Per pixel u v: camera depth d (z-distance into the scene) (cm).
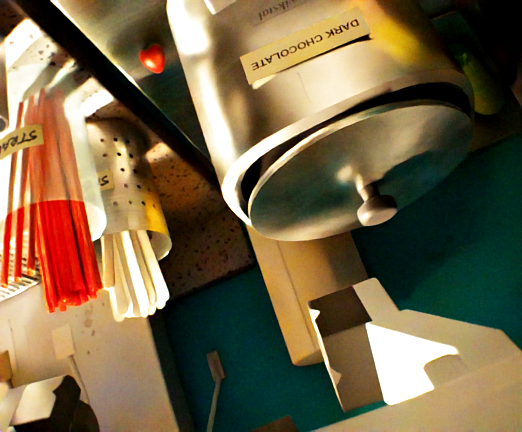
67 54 46.8
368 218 38.3
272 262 66.0
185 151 71.9
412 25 33.4
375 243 79.4
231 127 34.6
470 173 78.1
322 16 34.2
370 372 9.4
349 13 33.5
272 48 34.4
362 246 79.8
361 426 5.6
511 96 76.9
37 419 9.0
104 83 52.9
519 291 70.6
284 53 34.0
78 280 42.7
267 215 39.3
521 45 36.6
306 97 32.6
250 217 39.0
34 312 76.9
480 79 66.1
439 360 7.3
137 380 68.4
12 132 42.1
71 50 47.7
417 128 34.5
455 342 7.6
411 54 32.1
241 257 82.6
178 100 58.3
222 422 77.8
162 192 74.7
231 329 82.0
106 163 53.6
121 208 51.5
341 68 32.5
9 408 9.6
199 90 38.0
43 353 74.2
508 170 76.3
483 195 76.4
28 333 76.1
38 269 75.0
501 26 38.6
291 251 64.7
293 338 62.9
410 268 76.6
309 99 32.4
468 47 66.1
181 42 40.6
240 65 35.2
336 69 32.5
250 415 76.9
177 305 86.1
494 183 76.4
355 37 32.7
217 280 83.4
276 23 35.1
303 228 43.4
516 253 72.3
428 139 36.2
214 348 81.9
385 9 33.7
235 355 80.5
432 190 79.1
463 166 78.7
